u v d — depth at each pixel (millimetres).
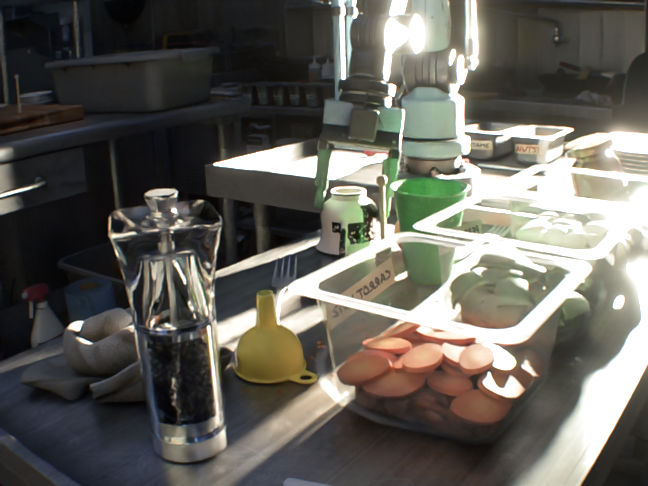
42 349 621
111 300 1990
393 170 845
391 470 439
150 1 4840
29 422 496
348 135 814
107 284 2006
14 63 2327
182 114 1995
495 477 424
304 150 1579
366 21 826
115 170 2618
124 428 492
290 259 852
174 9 5040
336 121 829
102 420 503
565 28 3567
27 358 602
